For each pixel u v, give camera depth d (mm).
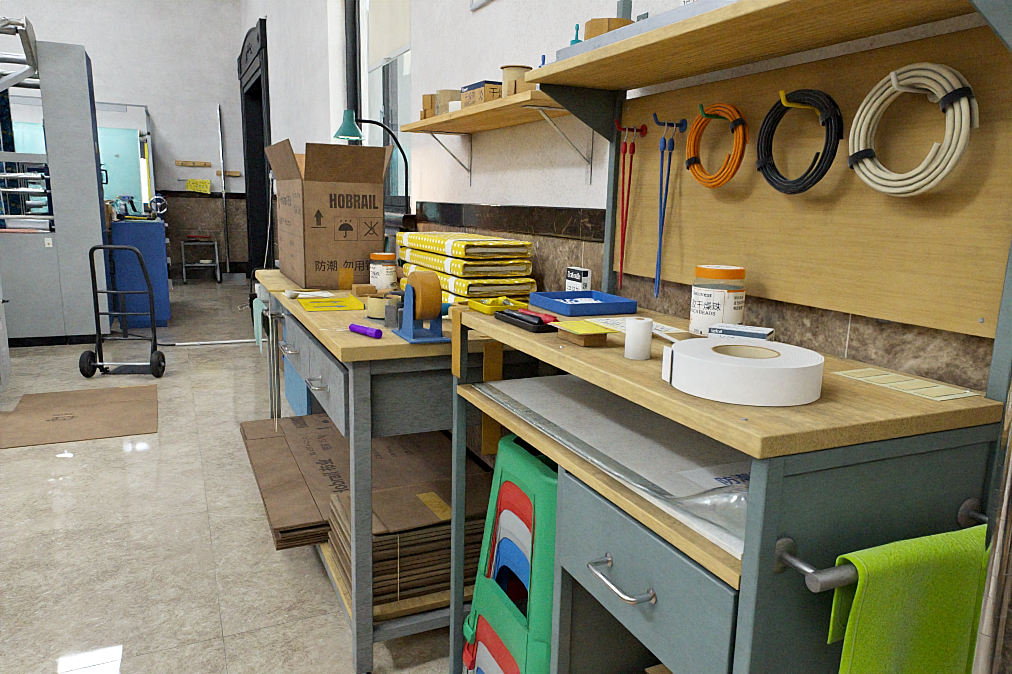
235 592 2043
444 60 2674
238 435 3350
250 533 2394
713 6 997
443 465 2461
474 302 1472
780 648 801
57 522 2449
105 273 5290
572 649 1200
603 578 949
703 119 1264
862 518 818
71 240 5056
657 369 994
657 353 1099
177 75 8726
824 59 1093
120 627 1874
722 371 831
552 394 1445
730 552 824
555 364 1100
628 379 934
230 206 9211
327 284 2334
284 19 5905
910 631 793
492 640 1456
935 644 807
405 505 1842
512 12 2142
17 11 8003
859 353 1099
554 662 1190
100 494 2677
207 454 3100
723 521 889
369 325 1726
